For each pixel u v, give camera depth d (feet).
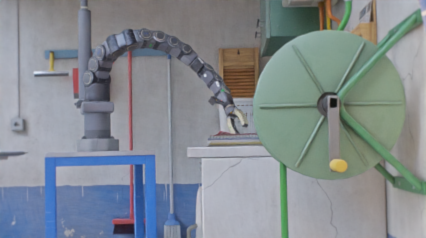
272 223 5.636
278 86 4.548
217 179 5.674
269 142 4.537
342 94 4.425
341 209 5.609
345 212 5.606
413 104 4.702
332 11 8.455
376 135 4.500
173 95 14.204
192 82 14.192
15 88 14.396
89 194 14.226
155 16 14.285
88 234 14.197
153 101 14.223
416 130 4.638
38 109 14.352
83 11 7.860
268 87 4.551
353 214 5.602
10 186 14.326
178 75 14.213
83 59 7.840
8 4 14.470
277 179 5.647
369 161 4.496
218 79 7.493
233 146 5.722
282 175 4.571
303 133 4.527
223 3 14.215
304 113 4.532
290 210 5.631
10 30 14.447
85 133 7.507
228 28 14.191
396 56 5.165
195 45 14.216
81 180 14.247
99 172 14.232
